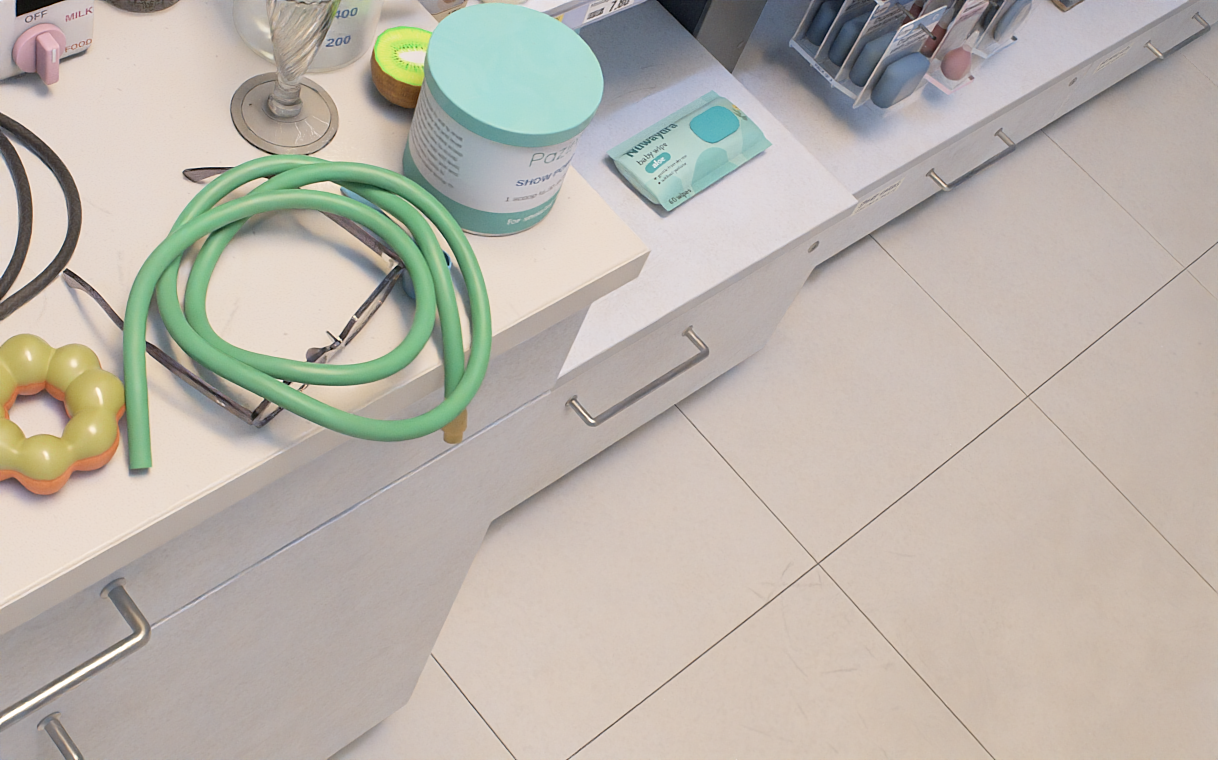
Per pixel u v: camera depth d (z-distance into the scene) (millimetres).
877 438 2113
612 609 1833
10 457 717
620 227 960
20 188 830
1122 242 2521
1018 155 2567
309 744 1426
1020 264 2410
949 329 2278
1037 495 2143
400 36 948
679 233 1666
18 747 910
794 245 1734
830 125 2042
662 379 1646
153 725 1060
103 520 742
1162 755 1952
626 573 1867
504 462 1165
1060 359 2315
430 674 1713
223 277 847
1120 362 2352
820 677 1866
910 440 2129
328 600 1122
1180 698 2015
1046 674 1971
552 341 1028
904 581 1987
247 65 943
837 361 2172
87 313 806
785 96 2048
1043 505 2136
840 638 1907
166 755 1136
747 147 1742
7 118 847
